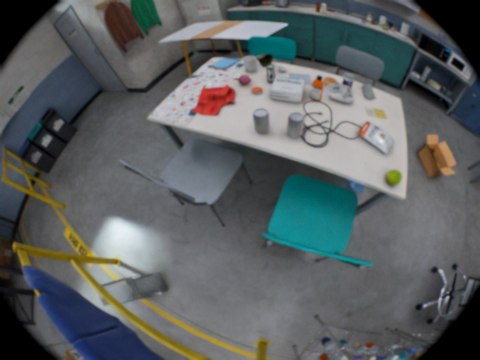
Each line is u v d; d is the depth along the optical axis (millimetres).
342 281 1090
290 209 953
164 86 2409
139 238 1466
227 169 1109
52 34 1127
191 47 2651
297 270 1192
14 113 1335
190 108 978
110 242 1484
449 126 1435
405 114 1618
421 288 854
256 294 1158
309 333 944
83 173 1939
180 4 1725
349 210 895
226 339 1010
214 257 1323
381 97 848
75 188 1860
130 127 2114
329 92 894
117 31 1331
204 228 1432
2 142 1284
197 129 901
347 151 731
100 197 1724
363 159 703
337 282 1095
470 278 605
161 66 2382
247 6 1735
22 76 1133
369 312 914
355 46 1597
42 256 662
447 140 1364
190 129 924
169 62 2466
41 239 1628
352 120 798
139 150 1900
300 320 1012
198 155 1185
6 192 1557
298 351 877
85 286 1298
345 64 1167
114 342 410
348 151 730
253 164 1609
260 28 1451
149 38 1865
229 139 857
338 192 948
